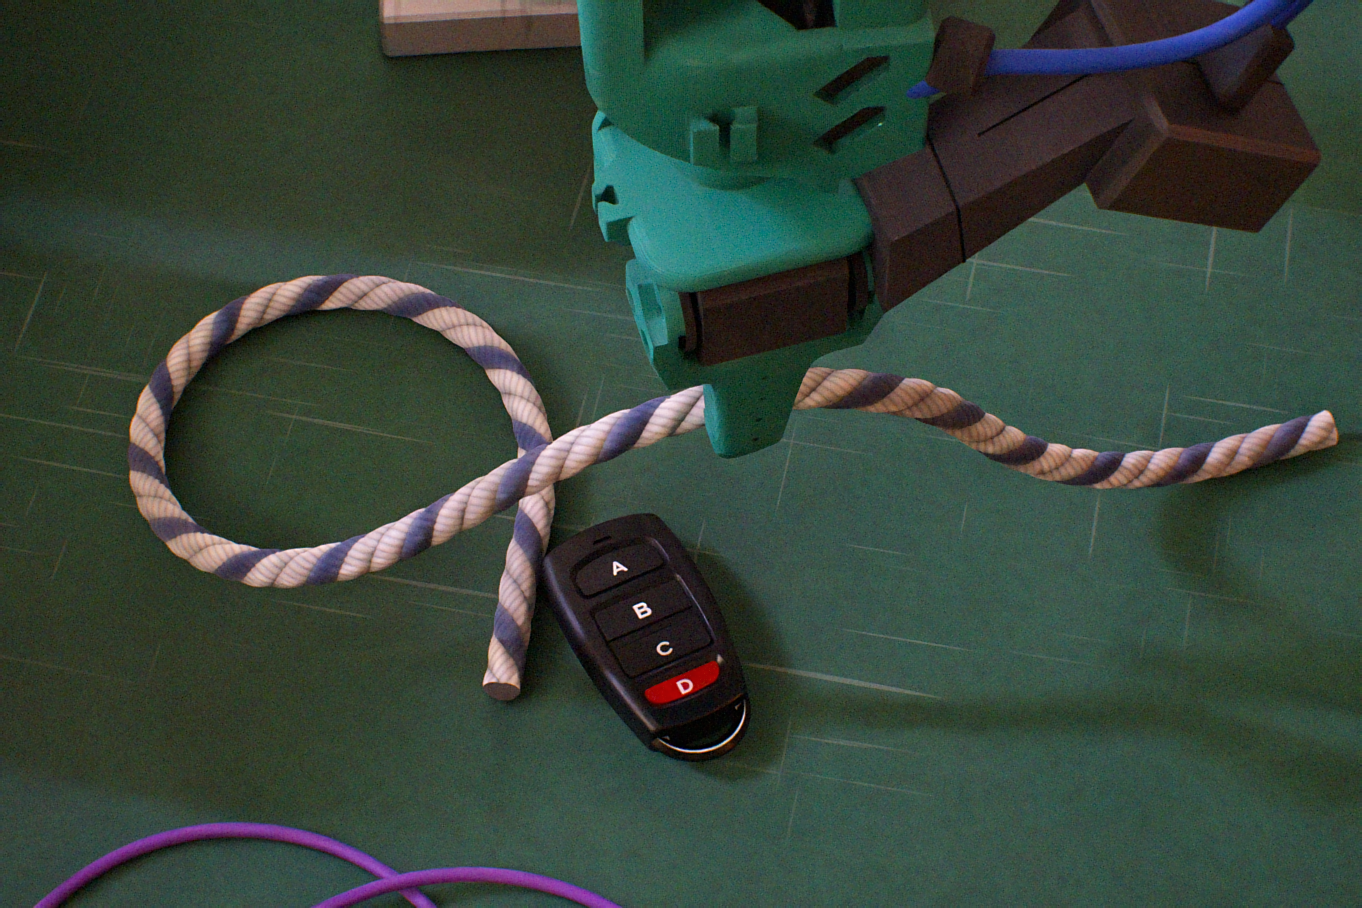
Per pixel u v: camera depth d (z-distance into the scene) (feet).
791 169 1.743
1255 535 2.291
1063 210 2.488
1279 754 2.175
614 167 1.784
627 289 1.825
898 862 2.130
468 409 2.378
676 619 2.213
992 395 2.376
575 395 2.384
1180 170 1.692
